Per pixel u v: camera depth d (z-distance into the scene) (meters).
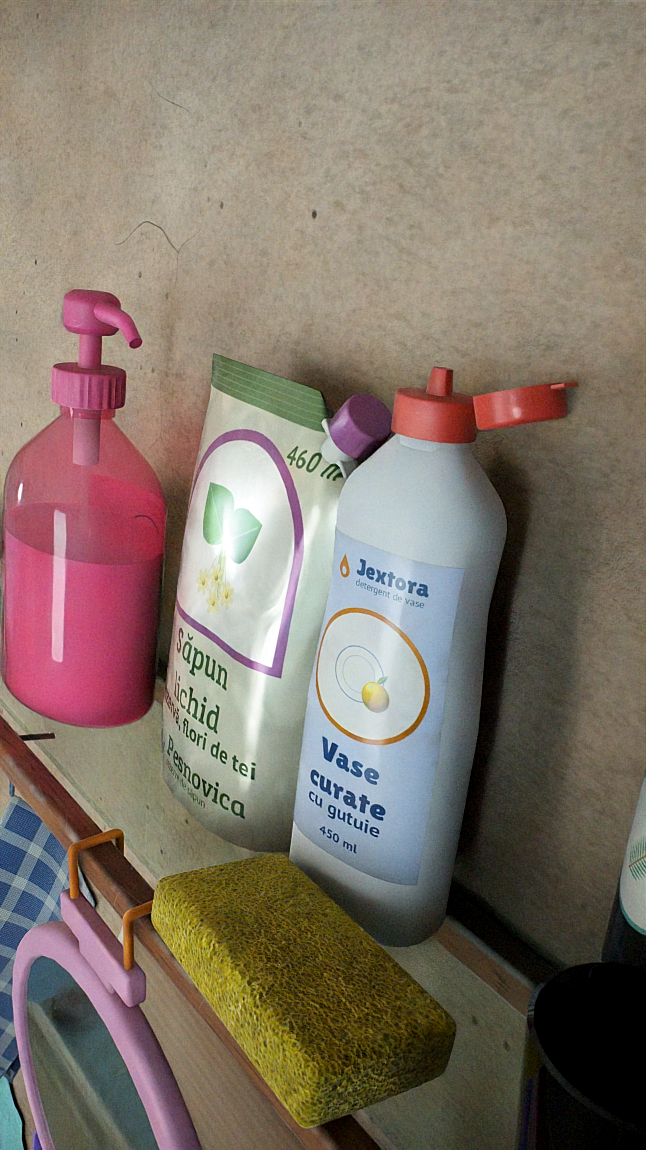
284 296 0.489
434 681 0.349
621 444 0.348
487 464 0.398
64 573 0.488
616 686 0.360
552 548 0.377
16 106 0.706
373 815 0.369
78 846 0.414
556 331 0.364
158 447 0.601
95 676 0.502
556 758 0.386
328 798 0.381
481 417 0.322
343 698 0.368
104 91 0.606
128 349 0.615
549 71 0.354
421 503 0.336
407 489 0.340
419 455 0.342
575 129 0.348
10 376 0.767
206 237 0.534
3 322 0.767
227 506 0.428
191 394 0.565
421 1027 0.316
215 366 0.464
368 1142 0.300
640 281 0.335
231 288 0.523
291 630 0.399
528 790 0.399
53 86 0.660
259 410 0.422
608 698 0.364
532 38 0.358
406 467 0.343
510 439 0.387
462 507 0.334
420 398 0.335
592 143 0.343
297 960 0.335
